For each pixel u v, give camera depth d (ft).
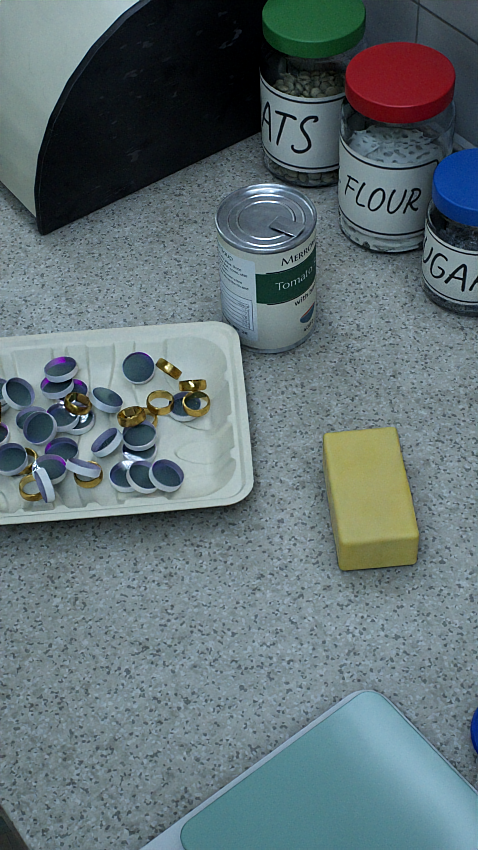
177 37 3.698
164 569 3.097
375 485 3.079
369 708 2.738
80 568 3.109
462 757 2.767
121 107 3.732
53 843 2.684
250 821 2.592
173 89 3.806
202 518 3.187
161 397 3.393
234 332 3.465
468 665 2.904
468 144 3.794
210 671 2.920
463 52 3.627
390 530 2.996
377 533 2.992
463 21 3.567
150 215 3.901
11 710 2.879
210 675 2.914
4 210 3.941
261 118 3.910
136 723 2.846
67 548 3.147
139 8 3.564
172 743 2.813
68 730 2.842
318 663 2.922
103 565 3.112
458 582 3.042
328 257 3.756
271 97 3.764
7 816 2.738
